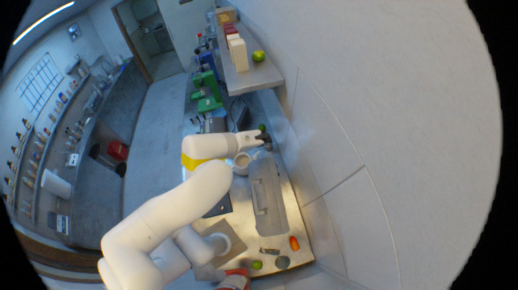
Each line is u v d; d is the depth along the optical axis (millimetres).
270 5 402
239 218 713
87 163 1167
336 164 312
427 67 71
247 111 1024
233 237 646
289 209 711
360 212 232
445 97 57
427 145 90
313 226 531
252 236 653
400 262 98
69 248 482
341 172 295
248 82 520
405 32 80
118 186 1682
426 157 92
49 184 534
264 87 525
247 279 405
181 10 2098
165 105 2668
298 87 424
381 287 113
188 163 337
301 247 591
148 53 4110
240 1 792
